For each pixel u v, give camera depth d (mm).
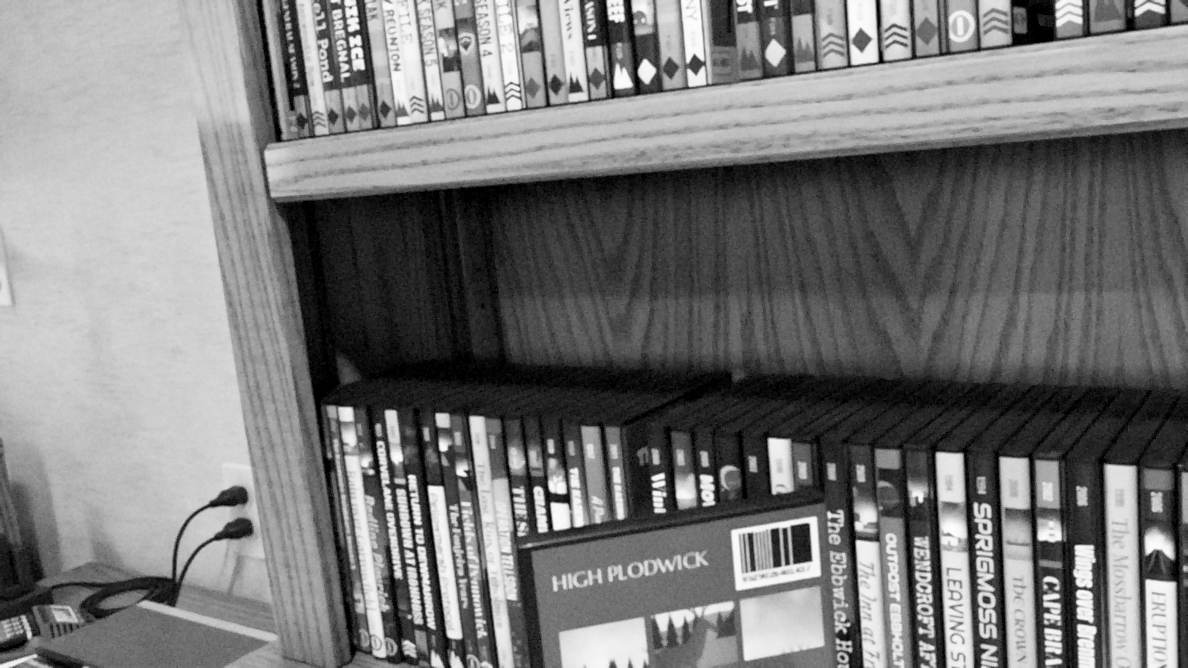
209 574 1376
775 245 832
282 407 769
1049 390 618
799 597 482
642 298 909
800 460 577
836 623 586
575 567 461
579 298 946
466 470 719
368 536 789
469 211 964
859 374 813
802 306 829
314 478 776
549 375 799
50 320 1476
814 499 477
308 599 793
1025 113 458
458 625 756
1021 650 531
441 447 731
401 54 686
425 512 749
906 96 484
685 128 550
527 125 605
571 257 943
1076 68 444
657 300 901
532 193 953
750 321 856
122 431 1427
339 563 814
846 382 686
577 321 952
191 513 1373
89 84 1324
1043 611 521
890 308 790
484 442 708
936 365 779
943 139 479
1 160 1470
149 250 1318
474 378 816
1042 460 508
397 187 670
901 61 511
